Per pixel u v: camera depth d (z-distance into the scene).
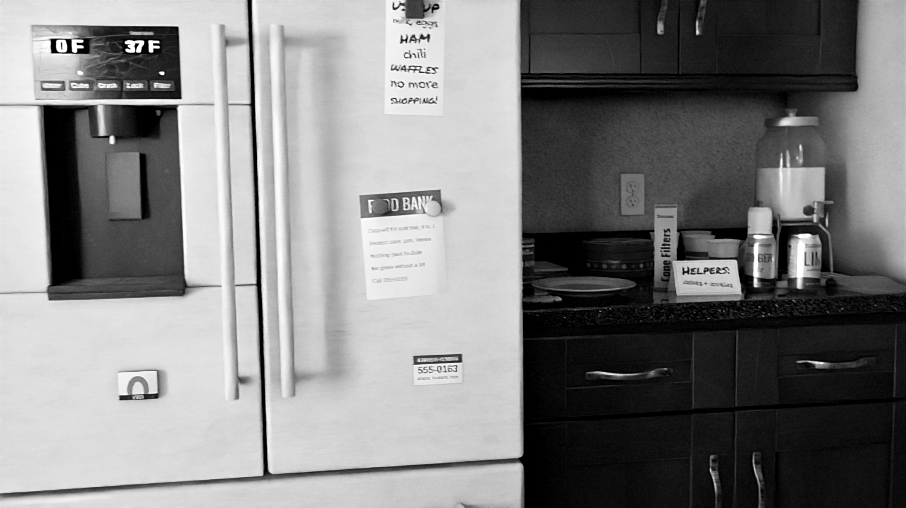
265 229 1.465
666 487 1.820
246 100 1.442
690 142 2.418
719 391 1.810
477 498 1.561
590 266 2.202
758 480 1.816
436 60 1.484
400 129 1.485
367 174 1.483
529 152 2.351
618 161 2.391
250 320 1.474
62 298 1.403
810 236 1.859
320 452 1.512
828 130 2.253
